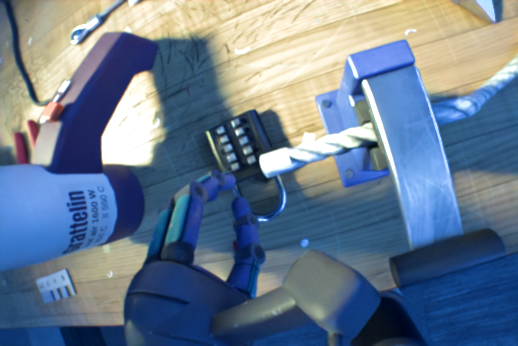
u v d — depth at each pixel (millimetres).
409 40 177
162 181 235
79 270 272
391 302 421
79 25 261
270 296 58
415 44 176
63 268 281
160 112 233
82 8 260
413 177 102
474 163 169
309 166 202
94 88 172
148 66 224
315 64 197
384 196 188
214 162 221
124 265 252
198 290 76
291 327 57
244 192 216
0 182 121
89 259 266
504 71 151
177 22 227
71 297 280
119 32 185
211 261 226
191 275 79
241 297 91
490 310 883
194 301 72
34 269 299
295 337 1102
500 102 162
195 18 222
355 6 186
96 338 1436
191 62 224
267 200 211
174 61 228
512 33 157
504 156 163
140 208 233
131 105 242
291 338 1107
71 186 163
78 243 170
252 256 128
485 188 168
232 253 220
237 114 215
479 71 165
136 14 239
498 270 873
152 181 238
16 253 124
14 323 322
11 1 298
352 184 187
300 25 198
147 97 237
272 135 208
